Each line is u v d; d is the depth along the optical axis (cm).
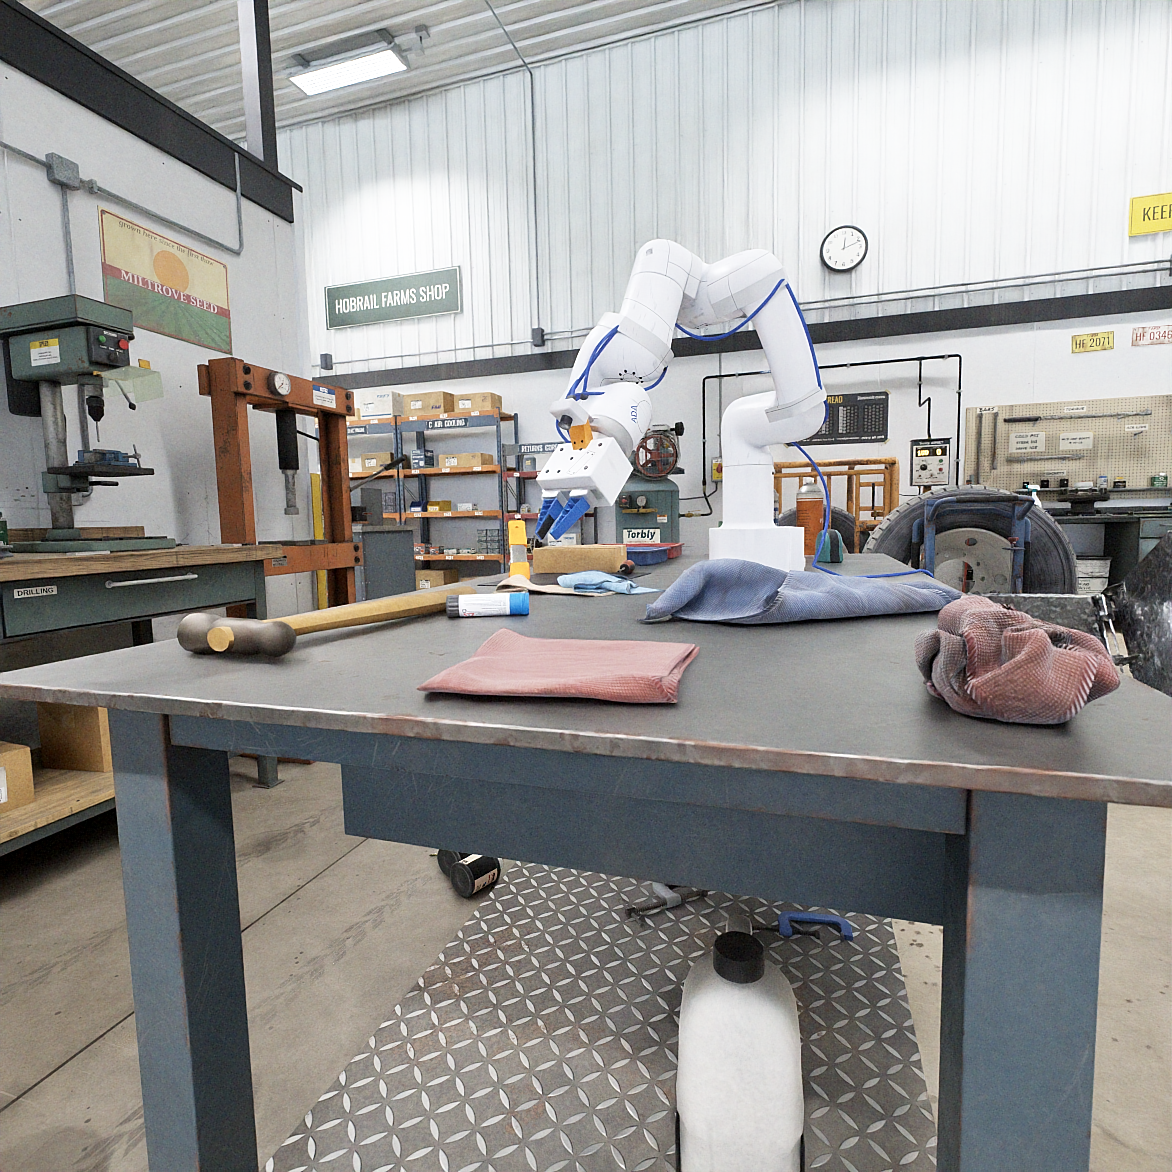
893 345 597.7
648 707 38.3
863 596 67.5
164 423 279.9
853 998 91.5
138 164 268.2
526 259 695.7
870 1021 87.3
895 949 101.5
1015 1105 35.0
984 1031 35.1
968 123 563.4
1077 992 33.5
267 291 332.9
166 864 53.1
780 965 98.5
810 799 37.3
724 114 622.0
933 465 536.7
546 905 115.2
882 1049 82.7
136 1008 55.8
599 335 90.9
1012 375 571.3
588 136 664.3
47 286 236.3
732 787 38.6
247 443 269.0
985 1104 35.4
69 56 240.7
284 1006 133.8
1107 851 186.8
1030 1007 34.3
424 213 729.1
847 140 593.8
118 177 260.4
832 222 603.9
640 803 53.6
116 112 257.3
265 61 337.0
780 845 50.4
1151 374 541.0
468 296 722.3
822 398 93.6
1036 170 552.4
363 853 195.1
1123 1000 130.3
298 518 354.4
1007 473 577.0
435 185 721.9
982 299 573.0
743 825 51.1
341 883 179.1
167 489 281.4
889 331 595.7
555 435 706.0
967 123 564.4
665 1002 91.5
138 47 640.8
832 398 617.6
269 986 139.7
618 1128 72.8
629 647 52.6
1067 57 537.1
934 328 584.4
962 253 574.4
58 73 237.3
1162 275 532.8
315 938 155.6
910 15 570.0
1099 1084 111.5
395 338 755.1
